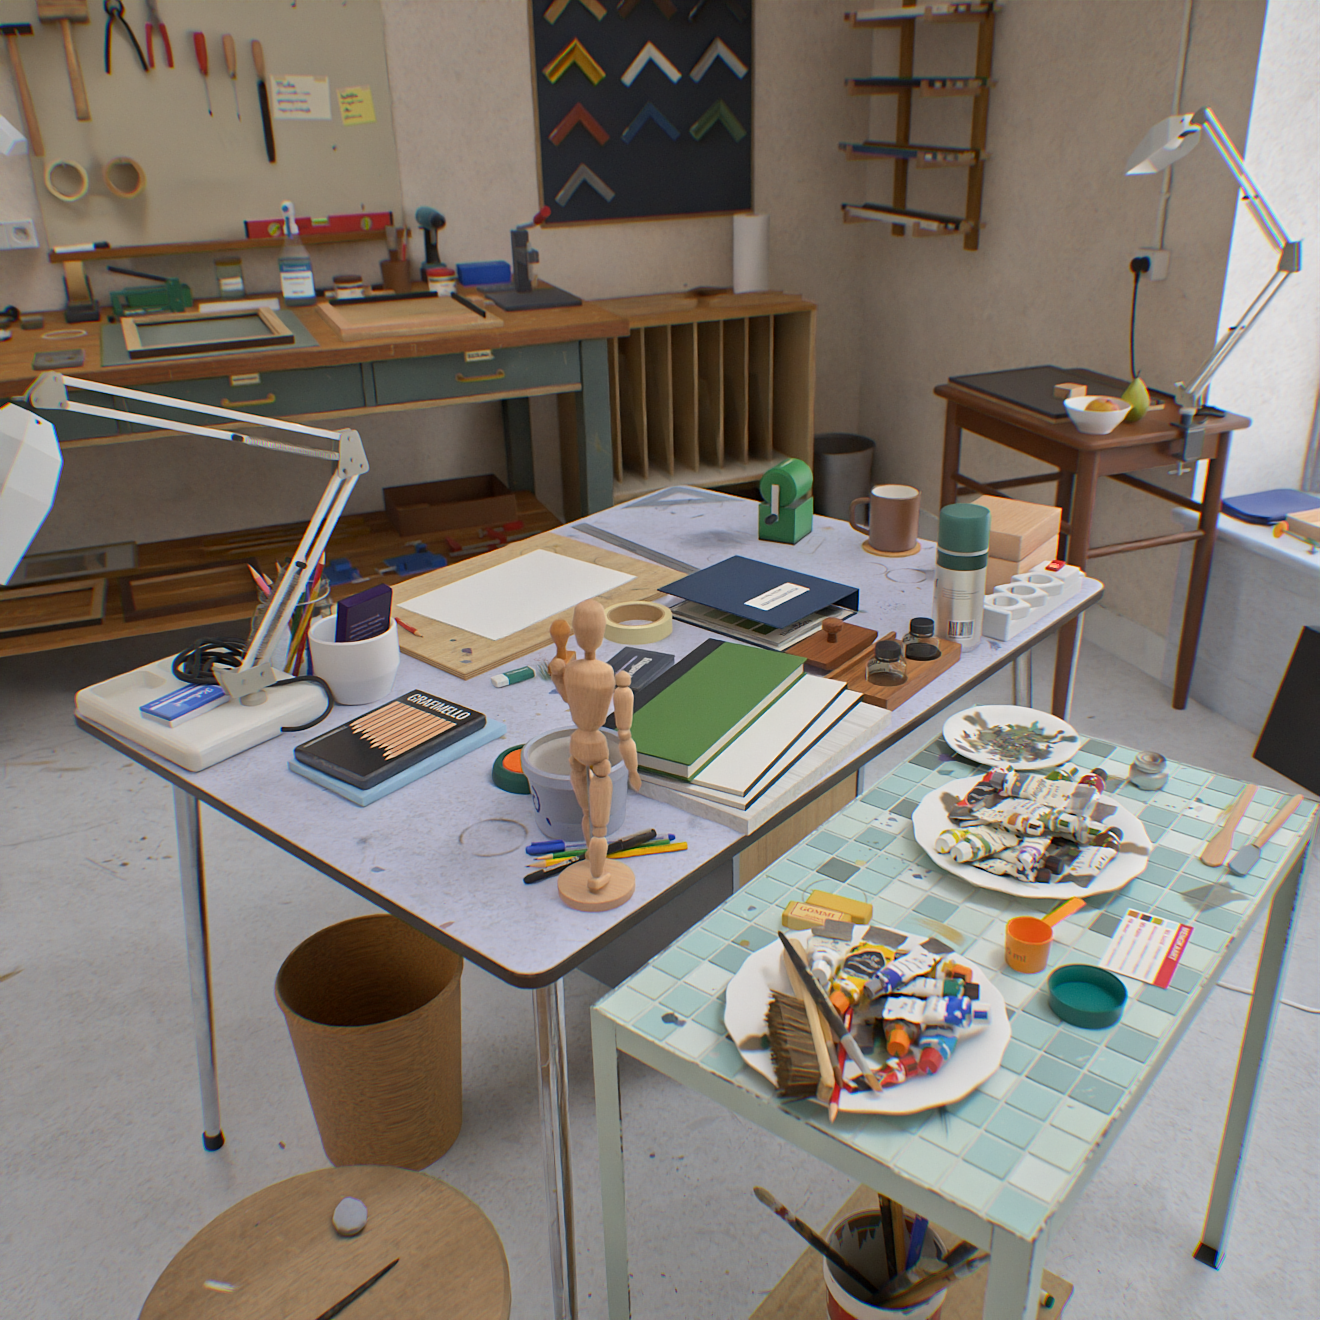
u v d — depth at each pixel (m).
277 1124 1.992
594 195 3.885
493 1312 1.142
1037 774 1.513
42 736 3.185
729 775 1.382
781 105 4.008
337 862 1.310
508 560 2.061
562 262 3.944
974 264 3.751
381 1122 1.829
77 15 3.181
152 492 3.761
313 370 2.961
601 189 3.871
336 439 1.571
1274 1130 1.930
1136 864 1.301
